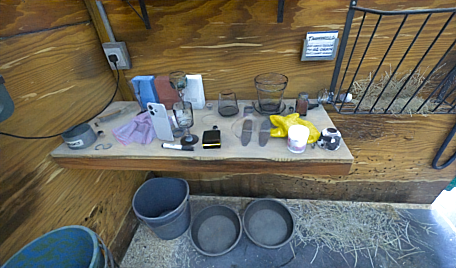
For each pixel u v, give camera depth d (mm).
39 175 763
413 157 1217
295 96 1057
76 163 819
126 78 1084
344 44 891
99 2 866
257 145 767
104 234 1101
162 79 956
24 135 713
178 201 1468
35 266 696
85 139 805
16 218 689
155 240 1349
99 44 1060
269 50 937
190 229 1303
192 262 1223
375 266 1151
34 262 692
